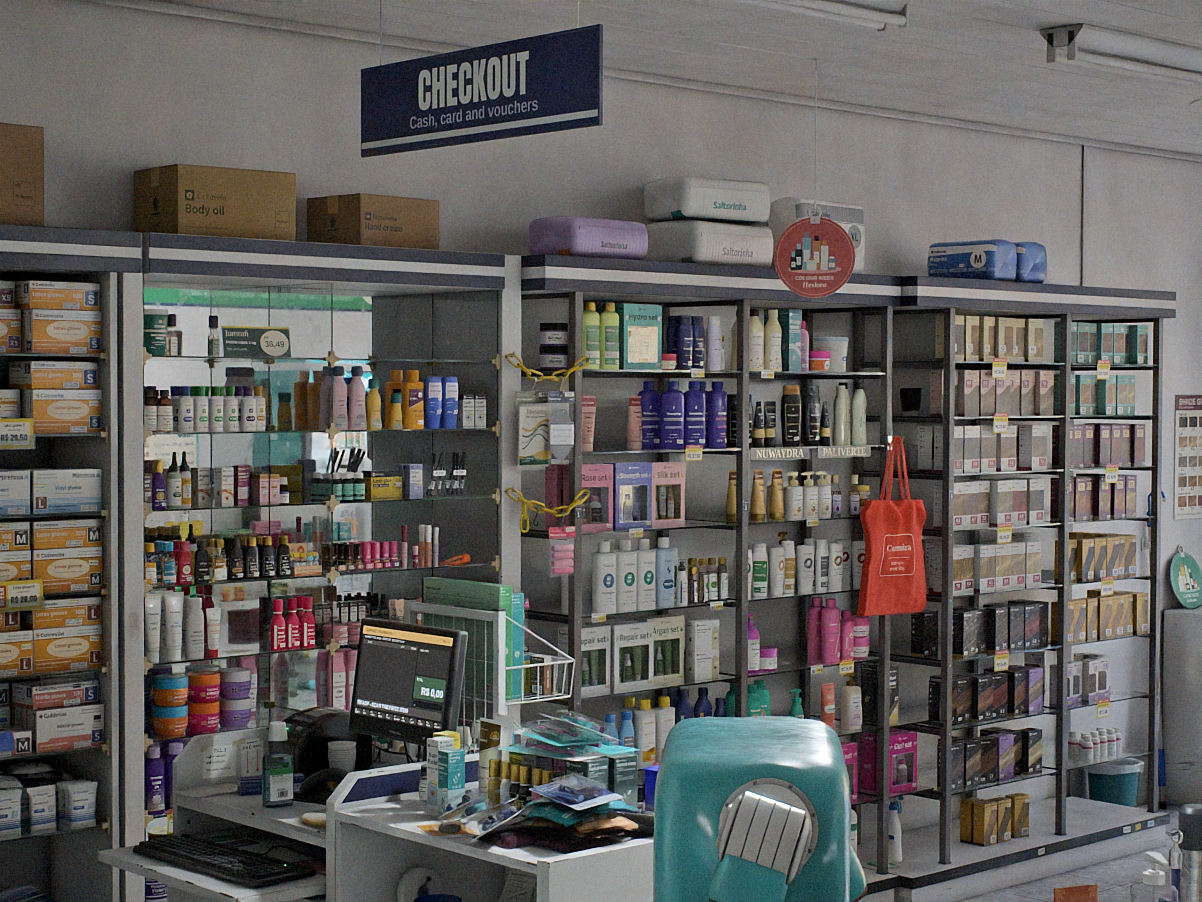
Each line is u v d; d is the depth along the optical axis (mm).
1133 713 9032
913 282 7132
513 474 6123
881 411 7194
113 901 5249
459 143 4384
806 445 6981
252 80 5876
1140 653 9057
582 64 4092
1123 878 7734
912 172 7900
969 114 7907
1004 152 8293
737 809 2473
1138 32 6083
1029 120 8077
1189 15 5805
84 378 5207
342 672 5779
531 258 6096
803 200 6912
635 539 6933
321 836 4104
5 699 5201
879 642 7220
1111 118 8009
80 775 5360
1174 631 9103
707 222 6599
